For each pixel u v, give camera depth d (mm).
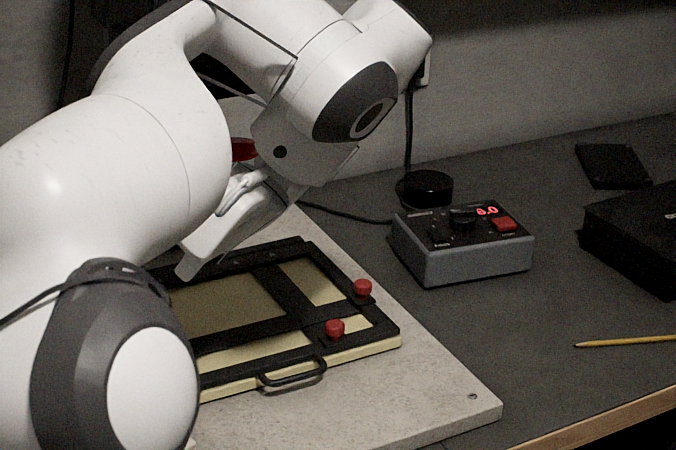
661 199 1458
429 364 1169
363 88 816
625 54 1819
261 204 930
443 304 1326
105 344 501
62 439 494
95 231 567
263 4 819
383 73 832
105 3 1125
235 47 832
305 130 839
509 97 1734
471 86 1684
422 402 1108
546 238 1486
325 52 812
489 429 1108
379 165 1668
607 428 1151
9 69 1308
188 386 534
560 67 1758
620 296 1352
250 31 821
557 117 1807
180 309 1225
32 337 514
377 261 1417
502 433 1103
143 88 641
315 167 934
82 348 497
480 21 1634
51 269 549
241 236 975
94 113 602
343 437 1054
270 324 1190
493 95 1715
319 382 1134
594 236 1432
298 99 821
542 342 1255
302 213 1480
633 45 1819
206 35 793
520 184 1640
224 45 836
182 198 622
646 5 1791
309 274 1303
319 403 1102
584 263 1426
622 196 1463
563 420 1123
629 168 1668
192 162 628
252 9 818
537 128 1796
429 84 1642
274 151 916
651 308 1328
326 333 1145
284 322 1194
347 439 1051
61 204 554
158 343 521
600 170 1657
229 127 1506
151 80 654
